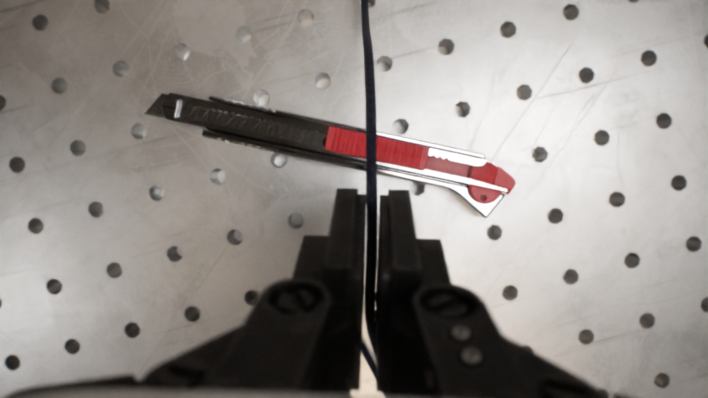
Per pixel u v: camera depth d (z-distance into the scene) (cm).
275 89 20.7
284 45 20.6
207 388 6.8
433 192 20.9
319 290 9.1
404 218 11.1
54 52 20.6
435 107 20.7
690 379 21.3
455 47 20.6
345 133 19.5
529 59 20.6
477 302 8.7
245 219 21.0
